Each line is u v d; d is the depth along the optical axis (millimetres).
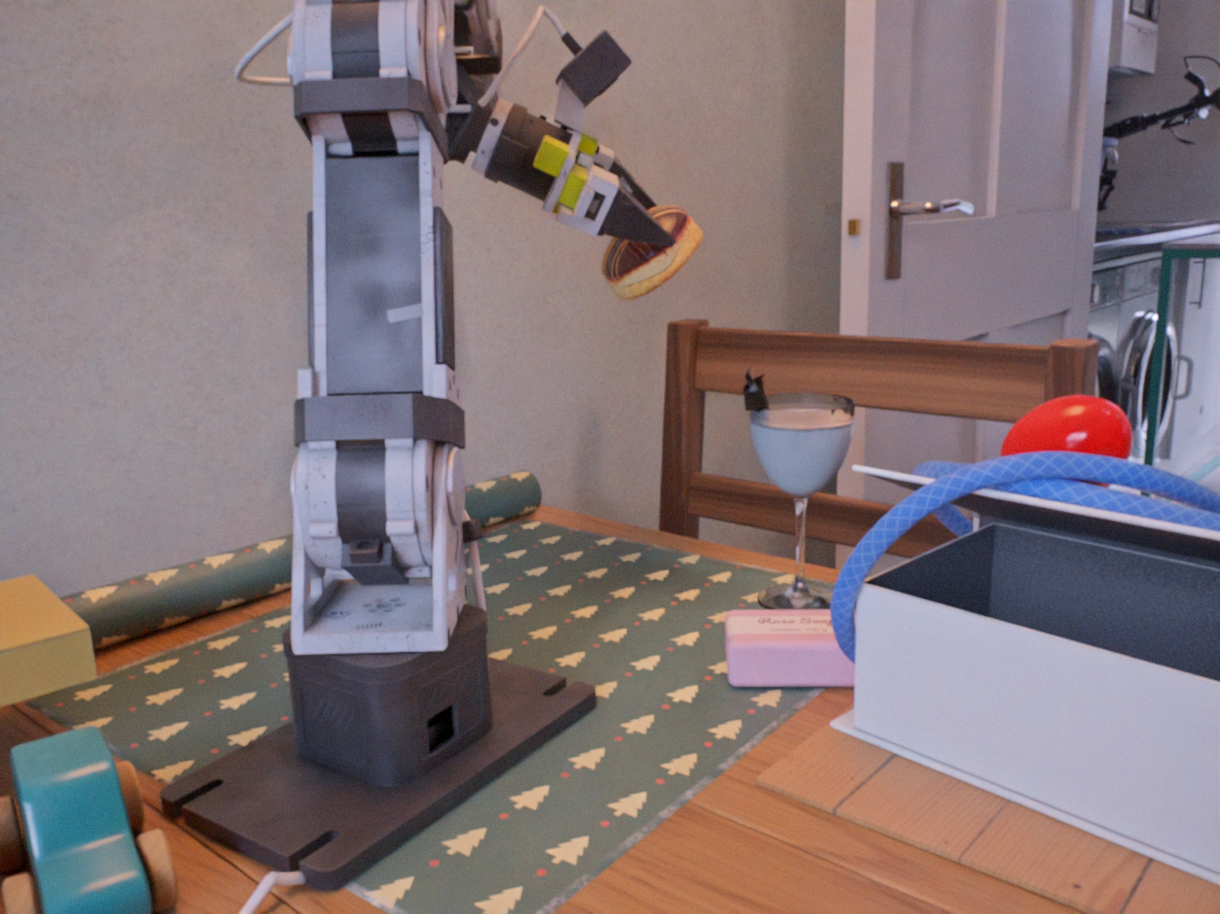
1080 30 1838
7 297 734
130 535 823
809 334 981
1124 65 3455
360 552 512
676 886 454
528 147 791
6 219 727
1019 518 602
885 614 541
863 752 551
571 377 1185
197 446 856
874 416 1403
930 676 527
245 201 859
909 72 1350
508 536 947
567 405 1186
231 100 839
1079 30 1834
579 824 502
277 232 885
